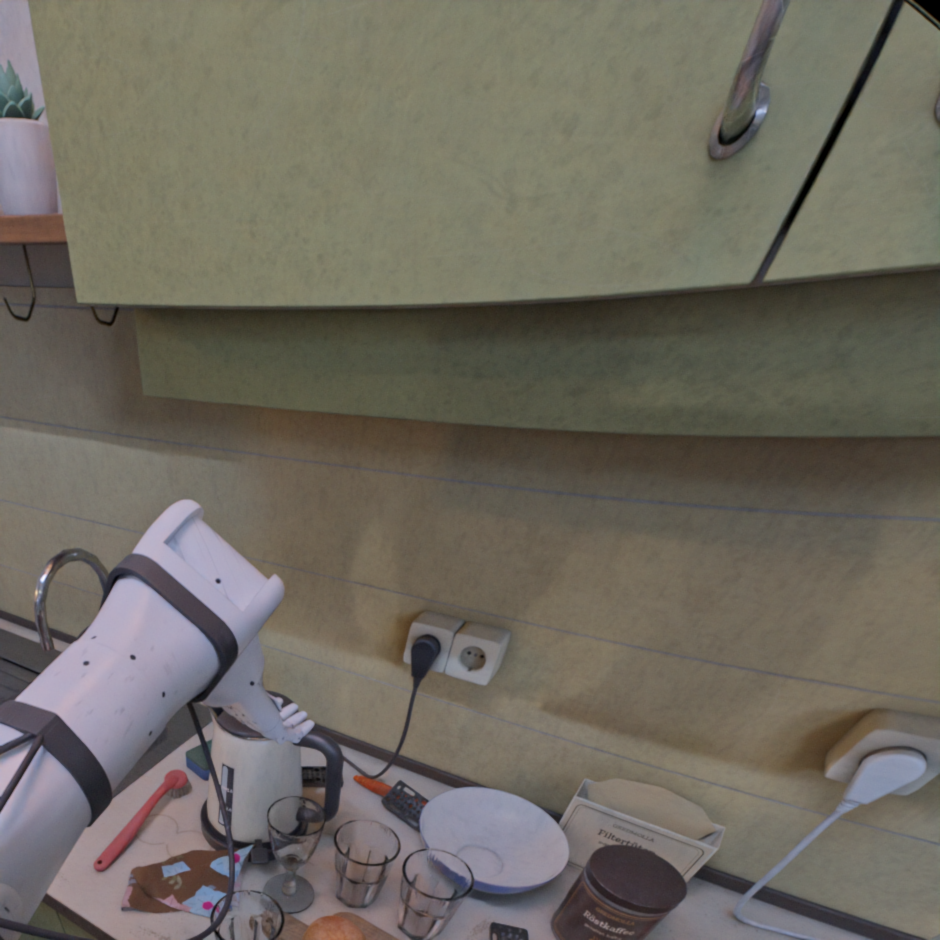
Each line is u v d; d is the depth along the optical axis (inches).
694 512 24.33
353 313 20.01
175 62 16.82
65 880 34.38
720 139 12.46
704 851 28.71
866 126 11.65
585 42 12.82
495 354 18.47
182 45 16.55
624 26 12.48
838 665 24.69
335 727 42.54
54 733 11.97
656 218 13.40
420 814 36.26
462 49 13.75
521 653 31.51
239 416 33.00
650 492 24.72
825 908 30.34
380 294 16.73
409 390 20.28
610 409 17.69
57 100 19.09
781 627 24.92
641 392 17.16
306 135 15.94
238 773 31.32
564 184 13.85
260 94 16.09
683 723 28.98
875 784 24.35
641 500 25.02
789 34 11.58
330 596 36.34
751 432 16.47
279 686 43.39
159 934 31.43
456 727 36.57
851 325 14.79
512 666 32.21
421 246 15.72
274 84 15.83
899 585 22.60
